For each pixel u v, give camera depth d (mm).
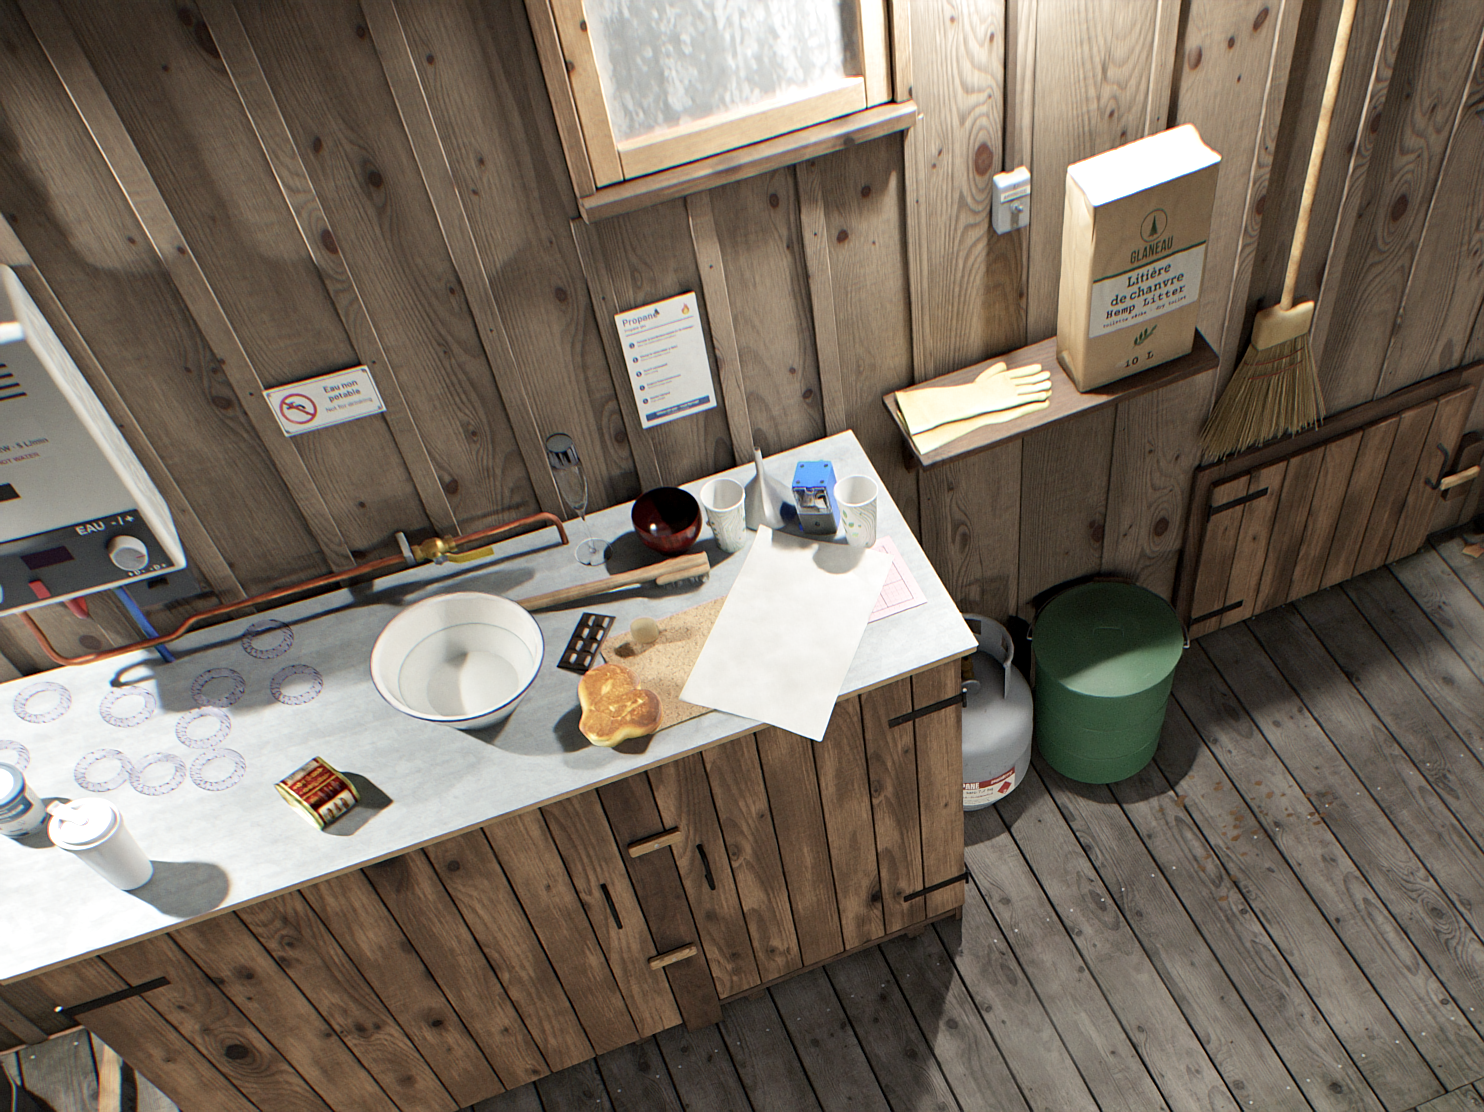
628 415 2711
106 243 2202
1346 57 2705
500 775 2551
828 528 2784
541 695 2634
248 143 2170
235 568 2662
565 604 2735
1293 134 2859
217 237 2245
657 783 2643
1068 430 3188
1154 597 3516
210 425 2450
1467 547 4012
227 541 2616
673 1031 3383
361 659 2681
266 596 2654
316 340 2407
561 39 2215
